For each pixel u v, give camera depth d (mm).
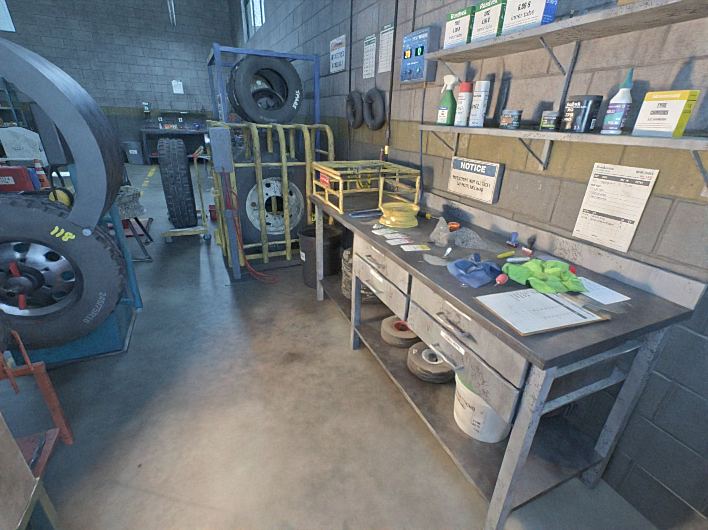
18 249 1750
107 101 8852
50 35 8020
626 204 1248
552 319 1006
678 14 982
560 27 1148
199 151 4238
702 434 1154
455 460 1343
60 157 1677
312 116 4264
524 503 1205
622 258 1257
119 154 1663
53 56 8165
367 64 2816
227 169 2650
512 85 1612
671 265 1161
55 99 1228
